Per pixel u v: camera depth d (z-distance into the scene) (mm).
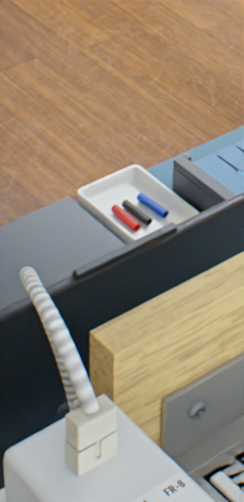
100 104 2533
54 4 2832
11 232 1001
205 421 548
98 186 1058
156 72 2636
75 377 454
